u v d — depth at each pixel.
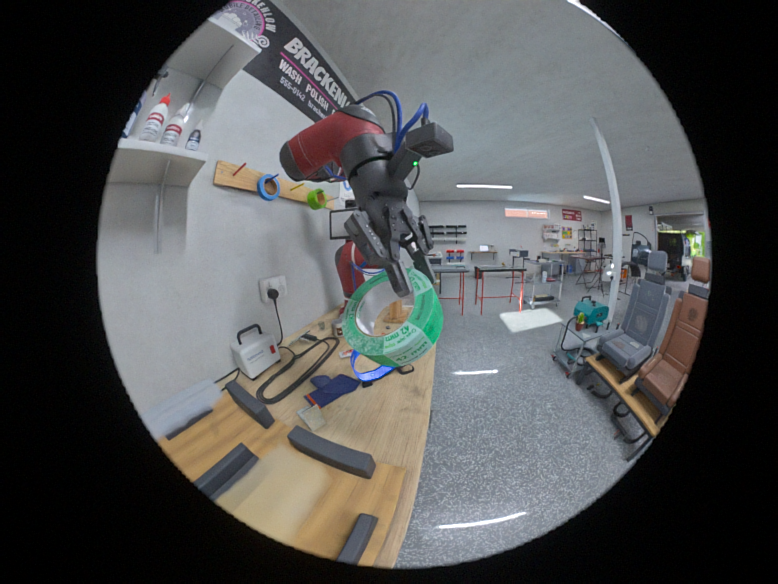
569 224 5.018
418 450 0.207
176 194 0.178
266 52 0.239
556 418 0.617
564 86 0.602
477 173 3.308
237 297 0.426
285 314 0.655
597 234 4.662
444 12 0.312
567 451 0.291
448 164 2.965
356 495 0.093
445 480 0.438
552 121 1.171
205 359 0.243
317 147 0.243
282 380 0.367
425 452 0.675
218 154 0.293
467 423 0.878
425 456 0.642
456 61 0.770
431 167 3.138
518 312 2.726
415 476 0.146
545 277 2.666
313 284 0.873
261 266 0.546
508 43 0.446
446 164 2.970
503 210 5.597
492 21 0.295
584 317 1.041
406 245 0.248
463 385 1.309
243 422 0.163
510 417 0.822
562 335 1.677
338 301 1.114
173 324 0.164
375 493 0.102
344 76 0.911
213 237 0.336
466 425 0.861
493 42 0.486
